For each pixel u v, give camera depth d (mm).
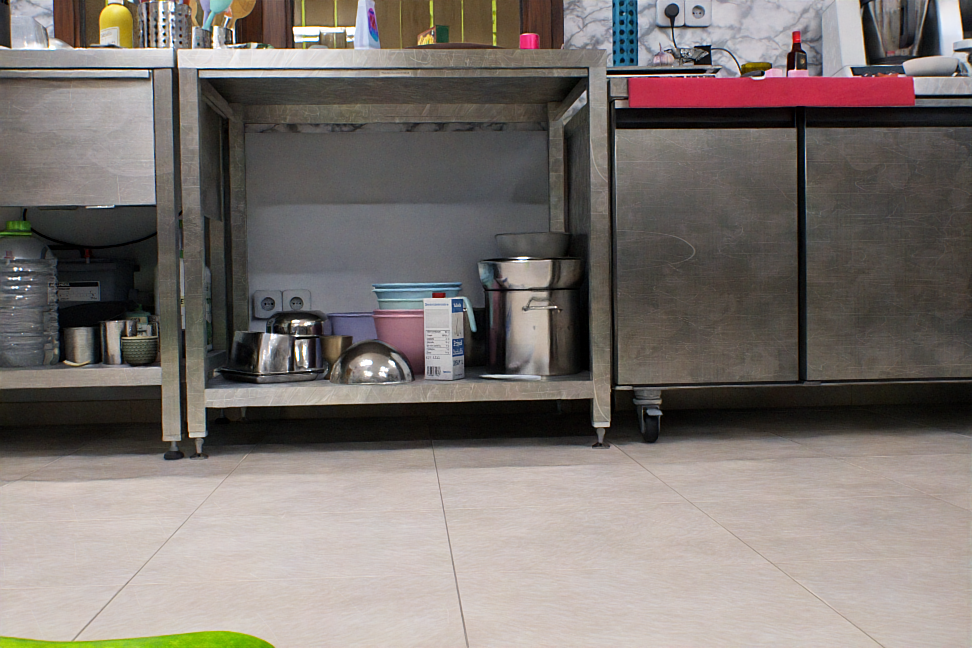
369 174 3189
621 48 3020
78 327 2631
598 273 2500
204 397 2449
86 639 1194
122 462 2436
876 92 2522
